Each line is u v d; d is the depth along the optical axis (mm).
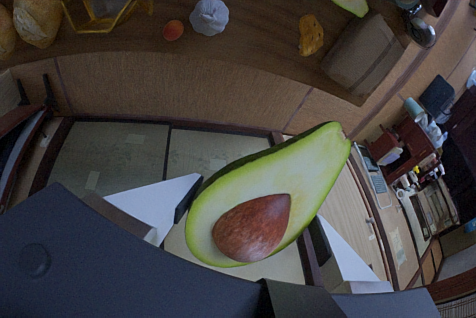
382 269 980
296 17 191
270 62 257
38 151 658
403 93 1160
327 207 1184
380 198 1499
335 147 73
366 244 1089
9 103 432
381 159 1540
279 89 1101
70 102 804
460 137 1216
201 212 73
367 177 1588
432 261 1295
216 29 173
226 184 70
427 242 1436
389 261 1029
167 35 173
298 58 253
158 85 929
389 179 1639
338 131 70
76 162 770
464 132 1129
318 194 83
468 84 822
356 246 1051
